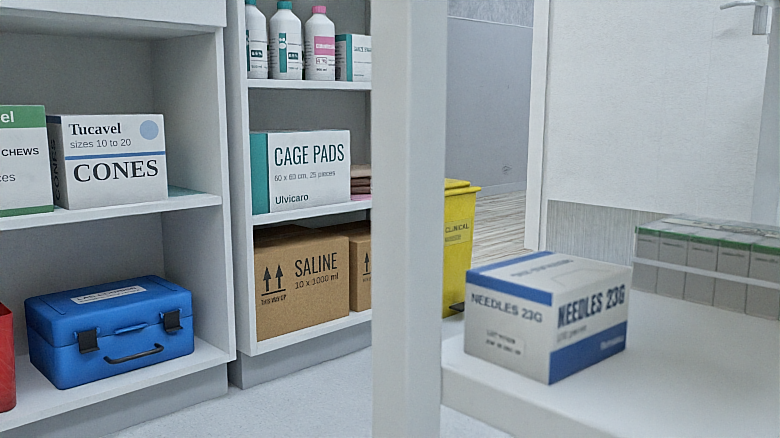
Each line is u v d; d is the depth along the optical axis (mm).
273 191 1549
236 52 1412
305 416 1450
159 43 1564
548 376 413
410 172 399
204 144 1463
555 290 410
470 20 4408
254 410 1478
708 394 404
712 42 2366
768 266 537
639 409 384
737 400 396
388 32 395
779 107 922
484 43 4543
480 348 456
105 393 1307
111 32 1382
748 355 466
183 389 1478
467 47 4423
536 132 2979
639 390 409
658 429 361
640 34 2544
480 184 4721
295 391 1574
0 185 1162
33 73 1429
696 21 2395
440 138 414
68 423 1308
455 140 4463
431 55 398
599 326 445
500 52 4680
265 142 1516
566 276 442
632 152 2626
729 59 2333
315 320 1688
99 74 1525
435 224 421
